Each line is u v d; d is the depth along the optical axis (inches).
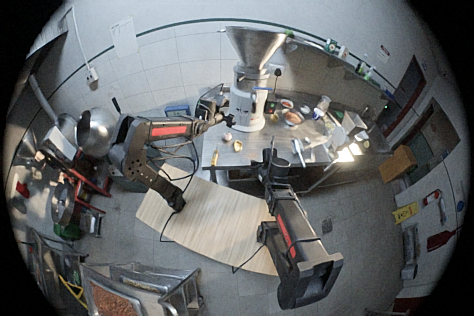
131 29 16.11
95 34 10.83
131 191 55.34
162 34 20.82
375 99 36.93
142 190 52.03
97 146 23.43
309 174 58.11
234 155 28.76
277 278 40.21
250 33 13.84
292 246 7.81
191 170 61.07
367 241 44.70
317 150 31.23
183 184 23.12
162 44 23.26
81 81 20.15
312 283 5.64
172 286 22.19
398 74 20.90
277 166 14.51
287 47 26.48
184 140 57.54
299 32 22.59
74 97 22.96
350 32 17.69
